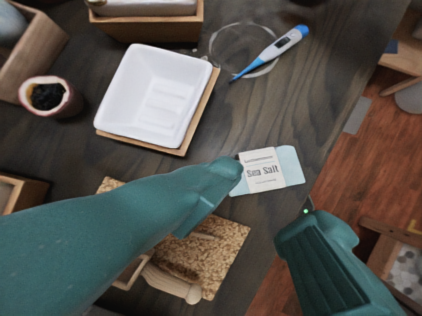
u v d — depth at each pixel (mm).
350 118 1091
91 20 146
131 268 152
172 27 155
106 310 157
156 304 168
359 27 185
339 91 181
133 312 167
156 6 137
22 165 175
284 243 65
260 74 181
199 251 166
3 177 138
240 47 183
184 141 140
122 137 140
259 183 146
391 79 1113
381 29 185
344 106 180
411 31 884
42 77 147
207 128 178
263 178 147
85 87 179
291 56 182
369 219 1003
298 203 174
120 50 182
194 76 145
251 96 180
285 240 65
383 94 1083
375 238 1056
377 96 1106
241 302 168
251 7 185
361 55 183
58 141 176
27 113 178
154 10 141
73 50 182
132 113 150
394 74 1115
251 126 178
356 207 1066
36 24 153
